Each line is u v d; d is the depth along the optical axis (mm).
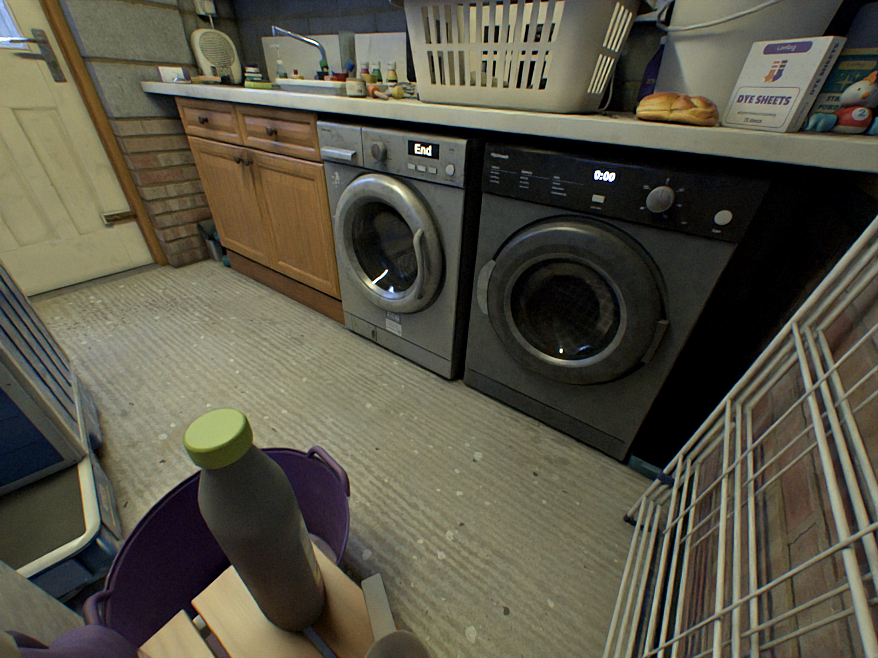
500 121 834
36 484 798
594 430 1122
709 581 652
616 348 917
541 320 1169
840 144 556
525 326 1149
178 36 1766
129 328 1610
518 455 1141
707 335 1335
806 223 989
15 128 1561
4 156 1567
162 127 1840
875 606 326
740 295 1222
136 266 2090
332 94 1235
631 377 969
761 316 1026
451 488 1036
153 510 674
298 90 1316
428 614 786
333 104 1096
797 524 481
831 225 809
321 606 327
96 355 1447
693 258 767
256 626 323
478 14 815
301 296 1803
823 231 841
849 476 340
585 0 699
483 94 907
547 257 924
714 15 711
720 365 1243
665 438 1216
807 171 1006
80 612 761
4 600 413
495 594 823
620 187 778
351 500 993
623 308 864
